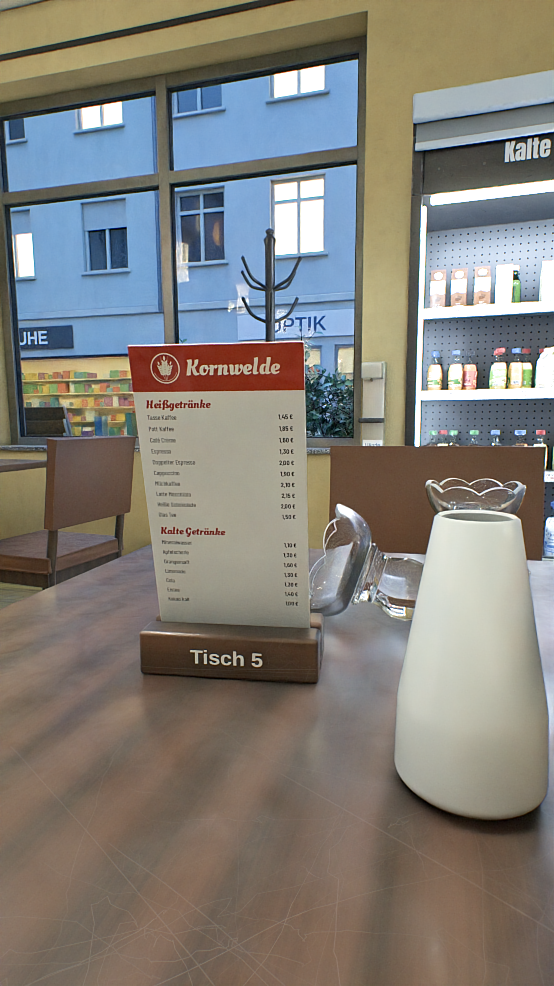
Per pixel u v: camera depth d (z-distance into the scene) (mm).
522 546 251
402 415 2817
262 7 2768
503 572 244
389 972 184
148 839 241
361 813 256
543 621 495
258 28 2784
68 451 1942
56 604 548
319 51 2873
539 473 1150
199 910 206
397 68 2637
